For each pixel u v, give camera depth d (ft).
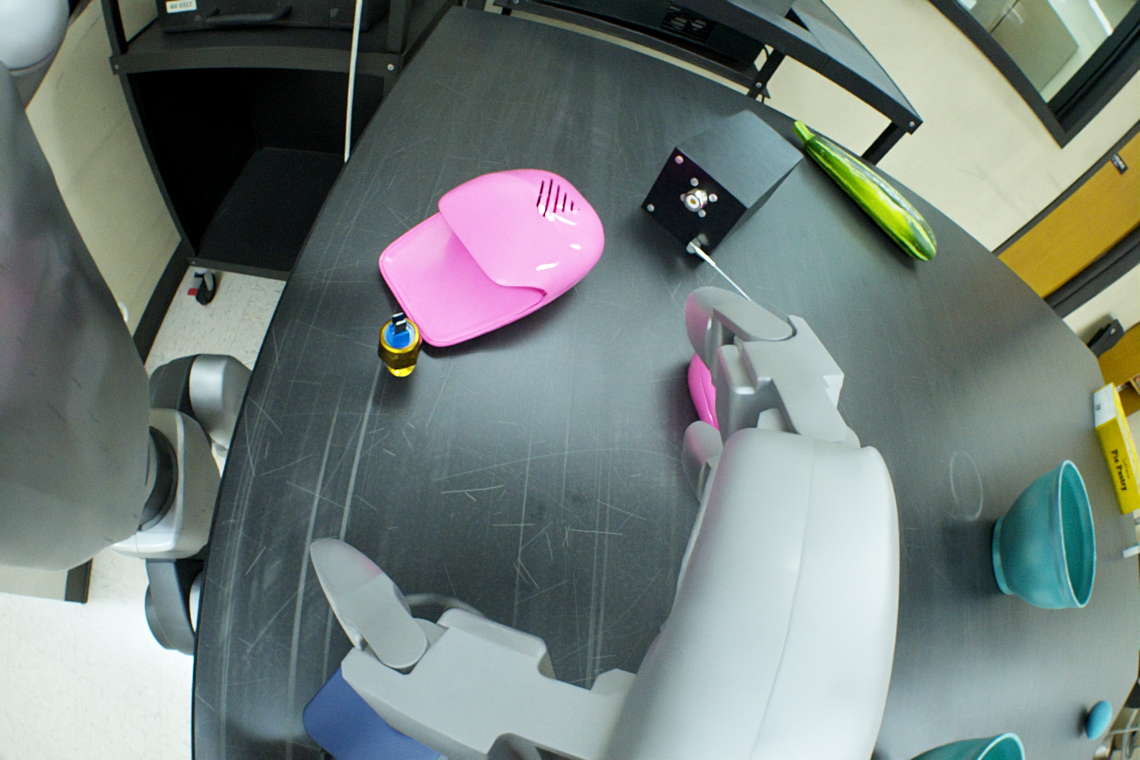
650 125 1.472
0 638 1.594
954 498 1.228
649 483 0.948
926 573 1.072
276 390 0.803
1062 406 1.965
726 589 0.197
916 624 0.995
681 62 3.839
